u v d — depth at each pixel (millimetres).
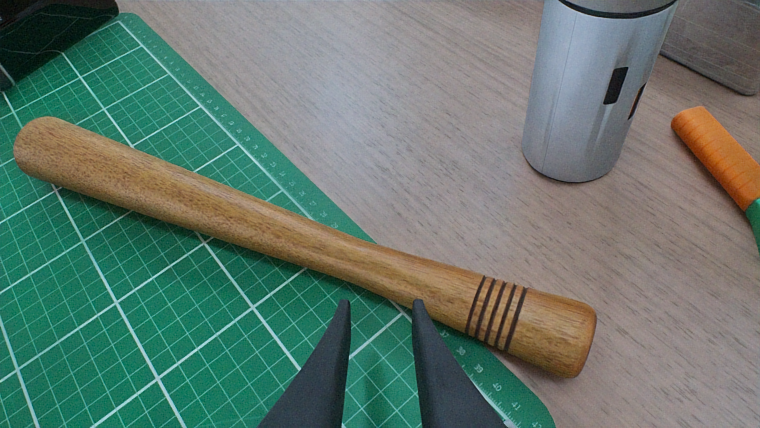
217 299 240
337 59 345
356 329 223
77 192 294
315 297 234
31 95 359
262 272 246
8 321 246
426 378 124
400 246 248
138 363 225
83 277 257
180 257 257
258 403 208
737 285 216
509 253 239
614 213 246
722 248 228
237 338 227
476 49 334
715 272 221
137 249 264
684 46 293
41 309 248
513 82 311
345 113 311
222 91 339
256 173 286
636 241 235
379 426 197
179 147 307
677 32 292
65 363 229
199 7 409
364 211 264
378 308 227
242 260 252
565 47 203
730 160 239
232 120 316
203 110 326
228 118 318
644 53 197
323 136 301
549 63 216
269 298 237
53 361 230
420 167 278
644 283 222
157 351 227
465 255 241
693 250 229
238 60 358
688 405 190
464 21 355
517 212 253
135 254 262
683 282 220
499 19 351
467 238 247
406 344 216
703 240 231
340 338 143
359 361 214
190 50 373
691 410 189
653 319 212
